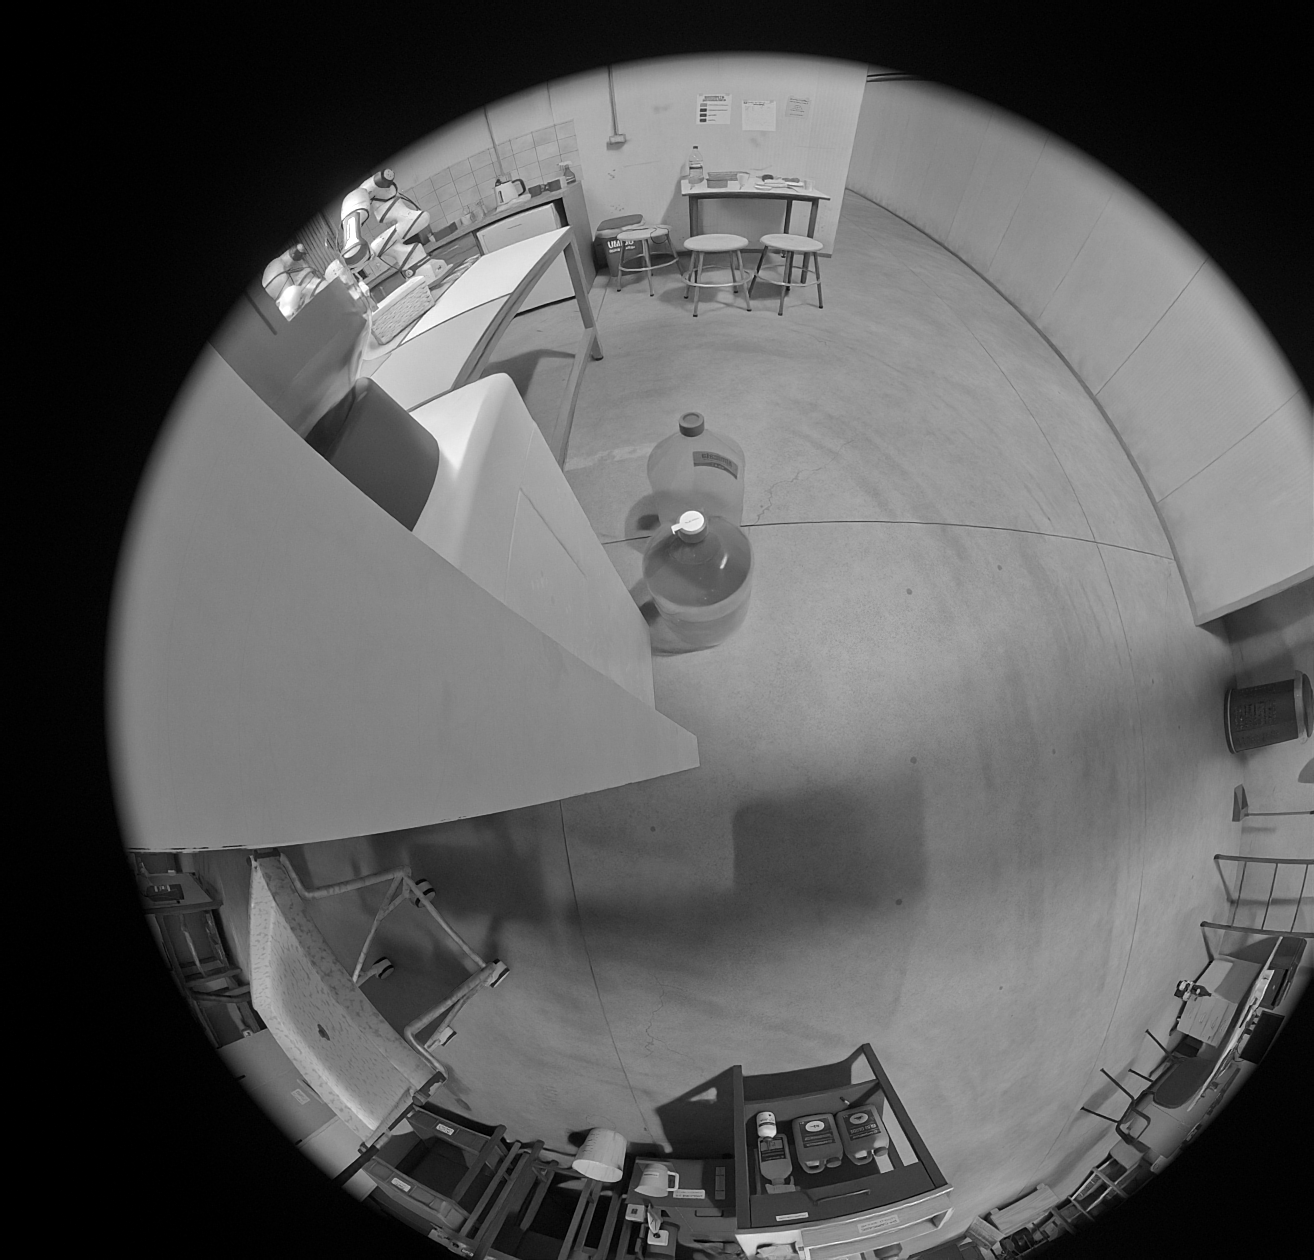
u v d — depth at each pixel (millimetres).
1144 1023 913
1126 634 1301
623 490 1313
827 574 1275
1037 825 1153
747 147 735
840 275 1717
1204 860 1107
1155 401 1076
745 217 1409
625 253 1463
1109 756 1202
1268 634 937
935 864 1129
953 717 1210
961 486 1371
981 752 1193
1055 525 1373
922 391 1473
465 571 265
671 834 1130
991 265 1739
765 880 1114
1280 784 780
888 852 1135
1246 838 1054
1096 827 1152
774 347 1489
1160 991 955
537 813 1123
